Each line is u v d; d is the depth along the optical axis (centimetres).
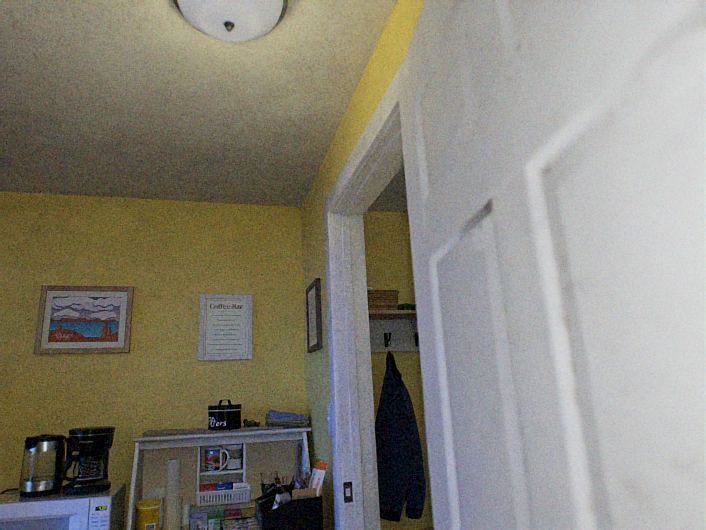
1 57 143.7
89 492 186.0
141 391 228.5
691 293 32.0
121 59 148.5
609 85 39.6
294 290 262.2
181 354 237.8
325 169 215.8
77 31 135.7
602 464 41.3
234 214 264.6
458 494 78.7
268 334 252.1
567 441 46.3
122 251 243.3
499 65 59.8
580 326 44.6
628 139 37.8
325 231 204.4
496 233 61.6
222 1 116.1
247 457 231.5
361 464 175.5
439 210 84.2
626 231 38.3
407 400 252.8
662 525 34.3
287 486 202.0
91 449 191.7
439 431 85.2
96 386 223.8
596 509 43.0
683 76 32.5
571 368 47.1
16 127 181.3
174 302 243.6
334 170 198.7
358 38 145.3
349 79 164.6
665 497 34.1
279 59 152.9
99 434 194.4
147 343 234.9
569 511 45.6
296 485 190.7
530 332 53.1
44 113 173.7
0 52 141.6
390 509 232.1
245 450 220.9
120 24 134.3
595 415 42.3
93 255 239.0
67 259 235.2
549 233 50.9
